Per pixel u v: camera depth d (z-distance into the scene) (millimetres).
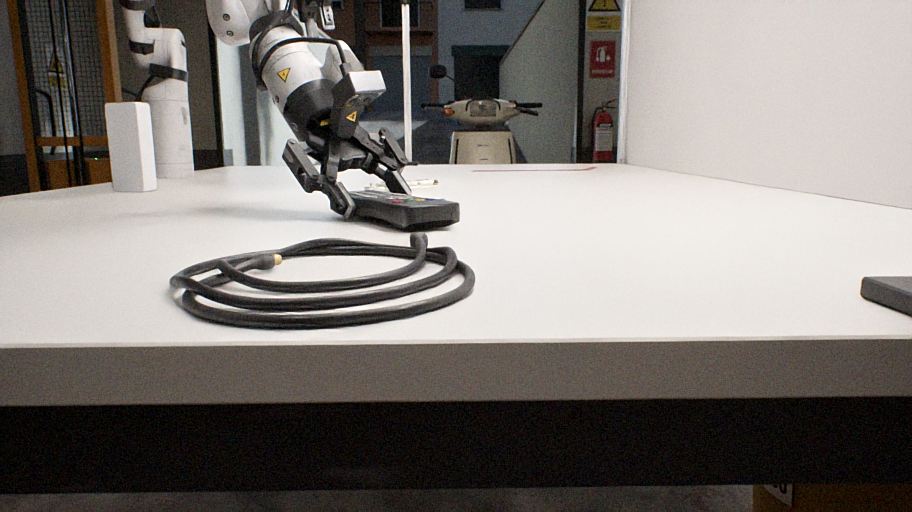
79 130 4024
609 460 307
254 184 1238
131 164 1068
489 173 1557
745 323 307
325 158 709
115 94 3980
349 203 672
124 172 1077
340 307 340
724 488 1815
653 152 1750
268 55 724
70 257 488
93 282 403
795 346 287
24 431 300
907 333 290
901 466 310
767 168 1113
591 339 286
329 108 712
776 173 1083
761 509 1347
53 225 669
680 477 309
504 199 915
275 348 284
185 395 287
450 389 289
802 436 306
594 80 5308
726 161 1281
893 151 794
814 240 545
